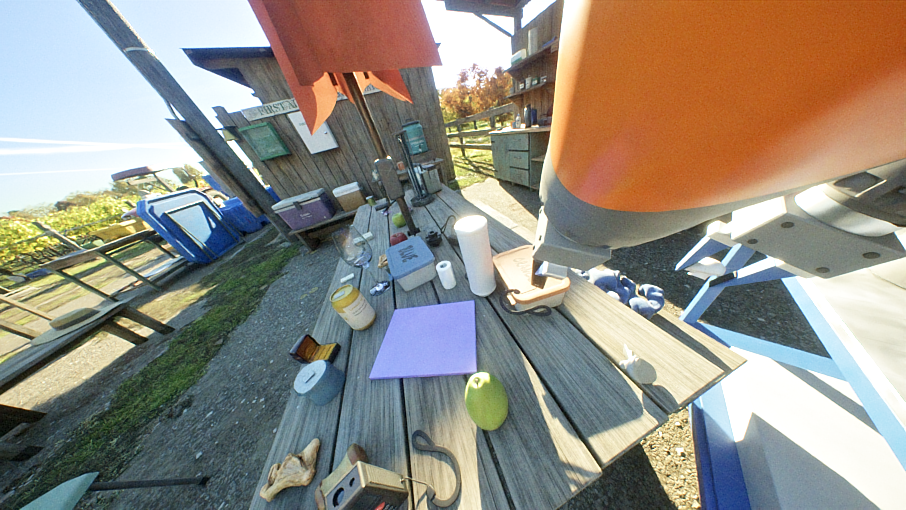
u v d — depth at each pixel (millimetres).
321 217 2768
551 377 324
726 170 56
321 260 2649
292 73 579
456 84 15295
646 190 77
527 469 249
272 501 278
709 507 478
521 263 472
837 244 164
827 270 175
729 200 69
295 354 409
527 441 269
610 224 108
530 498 230
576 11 63
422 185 1349
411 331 452
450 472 262
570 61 72
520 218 2326
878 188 135
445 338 417
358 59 495
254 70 2842
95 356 1995
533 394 311
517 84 3132
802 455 444
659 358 312
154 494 925
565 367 331
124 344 2056
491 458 264
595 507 628
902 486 391
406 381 372
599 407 281
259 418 1104
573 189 106
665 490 624
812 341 836
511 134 2804
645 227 100
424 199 1214
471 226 389
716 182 61
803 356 648
